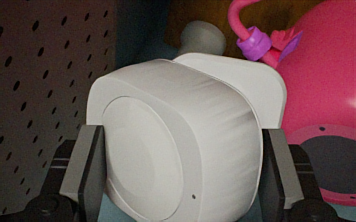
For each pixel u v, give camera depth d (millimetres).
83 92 387
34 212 115
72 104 373
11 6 214
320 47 324
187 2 509
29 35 246
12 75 248
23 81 265
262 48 357
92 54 365
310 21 359
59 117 356
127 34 531
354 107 291
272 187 134
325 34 332
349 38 318
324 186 353
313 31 345
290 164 137
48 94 318
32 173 351
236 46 534
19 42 239
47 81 301
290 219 115
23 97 275
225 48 540
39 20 250
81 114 410
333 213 117
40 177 375
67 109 366
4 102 253
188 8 517
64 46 302
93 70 386
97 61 386
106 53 400
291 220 115
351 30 324
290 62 337
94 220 140
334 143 314
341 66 303
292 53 345
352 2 347
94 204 141
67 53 313
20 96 270
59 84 325
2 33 217
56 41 286
